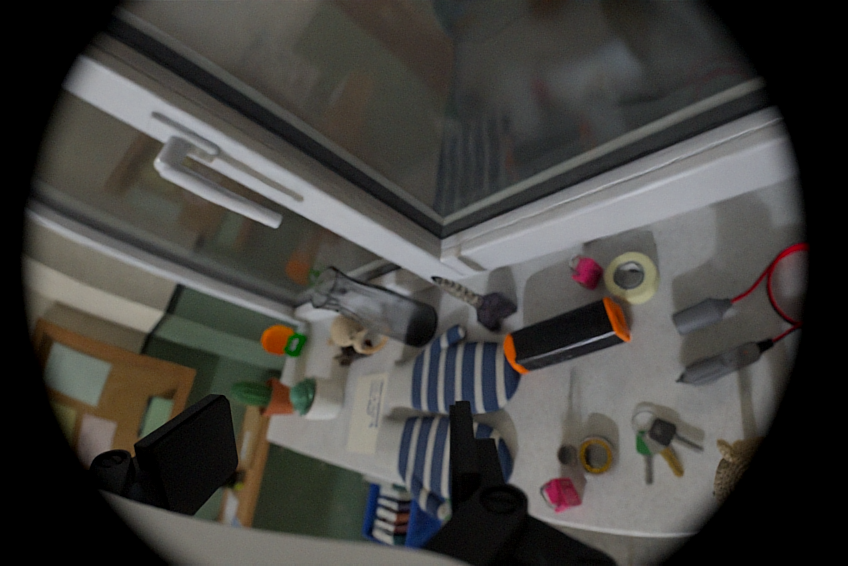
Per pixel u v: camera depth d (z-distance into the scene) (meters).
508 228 0.415
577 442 0.347
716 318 0.284
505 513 0.067
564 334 0.362
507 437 0.409
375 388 0.631
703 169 0.272
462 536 0.060
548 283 0.457
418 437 0.484
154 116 0.291
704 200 0.304
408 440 0.495
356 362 0.716
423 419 0.497
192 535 0.050
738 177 0.270
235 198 0.334
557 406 0.381
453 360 0.497
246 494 1.031
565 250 0.459
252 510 1.001
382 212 0.437
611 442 0.320
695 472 0.257
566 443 0.355
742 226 0.307
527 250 0.431
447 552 0.057
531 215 0.399
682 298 0.328
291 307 0.963
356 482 1.546
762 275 0.273
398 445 0.504
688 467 0.264
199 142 0.316
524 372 0.404
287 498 1.319
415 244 0.464
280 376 1.453
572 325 0.359
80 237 0.656
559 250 0.462
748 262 0.292
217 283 0.843
